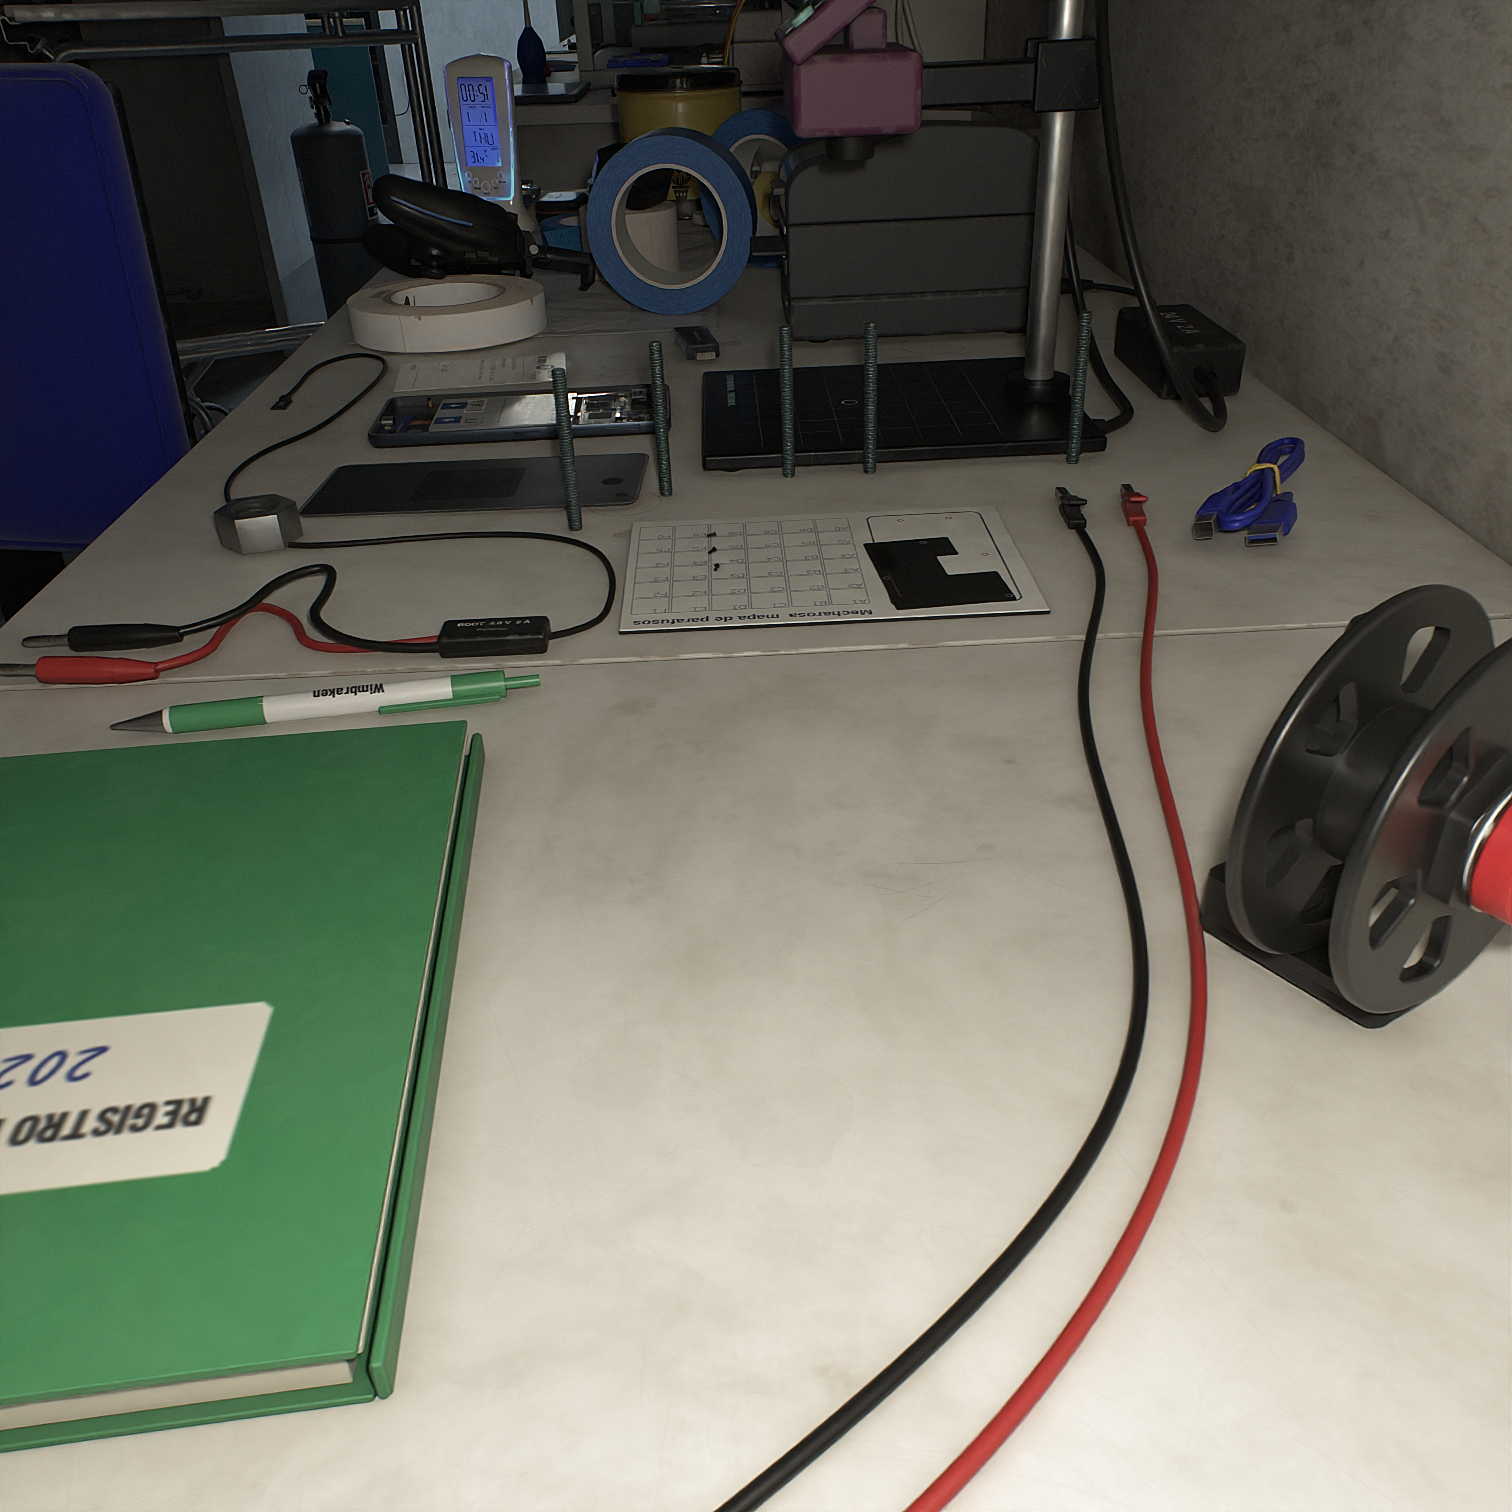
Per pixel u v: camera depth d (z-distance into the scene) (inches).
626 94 50.82
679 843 15.14
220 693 18.75
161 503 25.68
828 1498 8.67
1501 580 20.50
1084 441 25.91
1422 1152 10.96
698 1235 10.46
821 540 22.72
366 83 230.37
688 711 17.83
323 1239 9.86
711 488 25.44
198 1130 10.84
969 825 15.25
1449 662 11.73
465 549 23.15
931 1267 10.14
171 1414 9.27
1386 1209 10.48
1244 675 18.16
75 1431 9.20
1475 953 12.18
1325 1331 9.59
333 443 28.67
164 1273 9.67
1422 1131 11.15
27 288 36.68
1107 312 36.50
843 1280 10.07
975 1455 8.73
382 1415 9.28
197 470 27.35
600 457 26.89
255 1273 9.63
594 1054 12.24
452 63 48.14
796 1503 8.65
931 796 15.81
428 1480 8.87
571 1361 9.57
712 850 15.00
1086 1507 8.57
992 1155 11.06
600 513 24.47
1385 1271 10.00
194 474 27.13
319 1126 10.83
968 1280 10.03
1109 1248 10.24
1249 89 30.53
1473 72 21.70
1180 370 25.04
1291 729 10.63
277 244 153.42
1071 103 25.21
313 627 20.56
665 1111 11.60
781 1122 11.44
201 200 165.22
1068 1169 10.74
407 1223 10.23
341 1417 9.28
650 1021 12.60
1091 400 29.49
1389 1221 10.39
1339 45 26.17
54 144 35.09
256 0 115.90
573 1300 10.00
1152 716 16.99
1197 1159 10.96
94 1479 8.99
